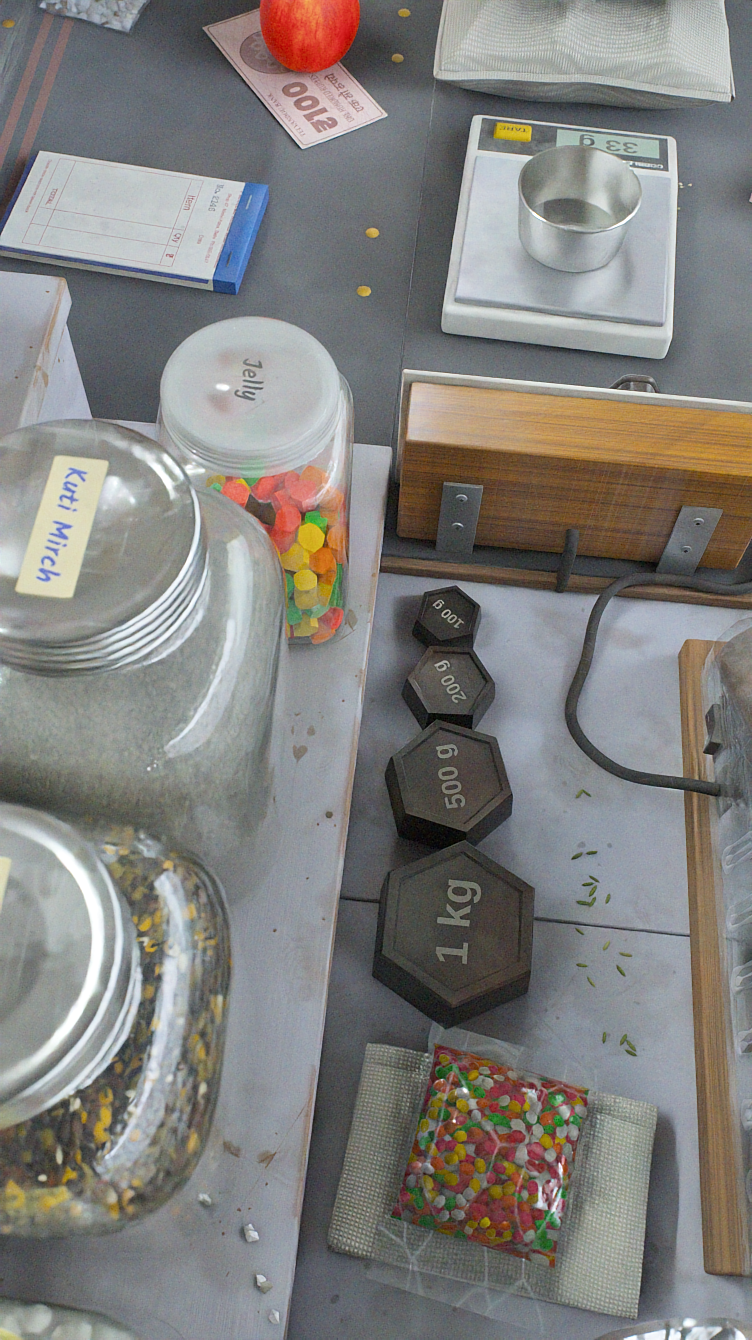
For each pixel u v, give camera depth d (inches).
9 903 12.99
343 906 23.33
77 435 15.86
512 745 24.95
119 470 15.63
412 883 22.18
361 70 33.64
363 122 32.60
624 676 25.74
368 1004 22.49
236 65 33.55
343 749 23.52
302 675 24.24
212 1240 19.55
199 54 33.79
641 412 23.93
